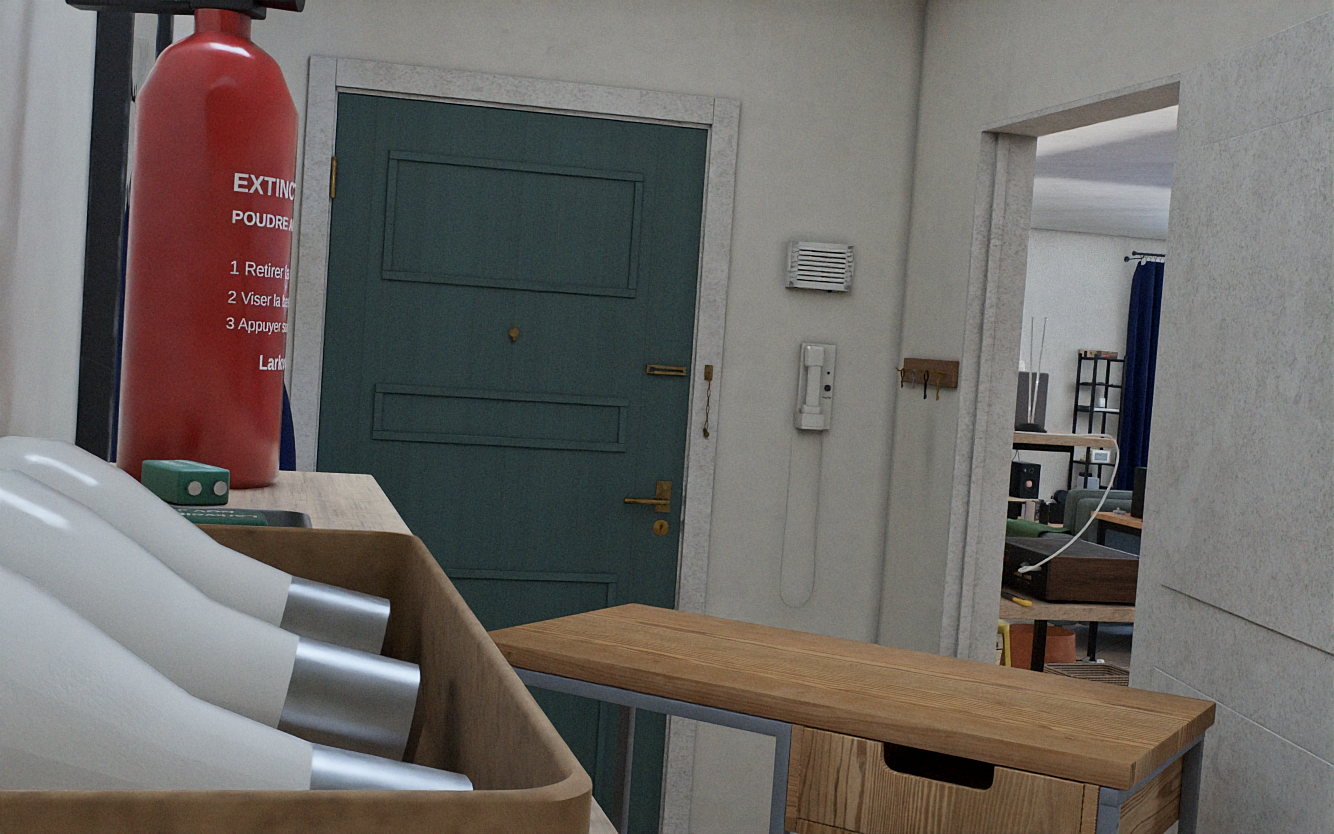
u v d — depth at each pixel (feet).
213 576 1.129
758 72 13.717
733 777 14.099
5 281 2.707
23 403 2.996
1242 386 8.506
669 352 13.704
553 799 0.602
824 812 7.282
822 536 14.137
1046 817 6.750
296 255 12.935
